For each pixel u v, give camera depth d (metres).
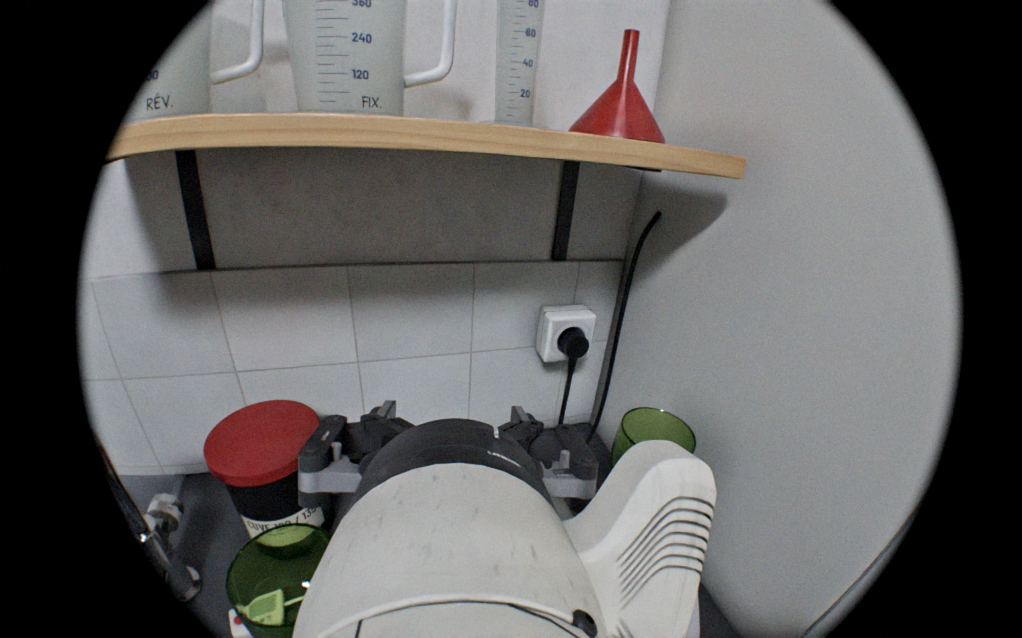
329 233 0.430
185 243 0.383
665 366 0.493
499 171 0.459
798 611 0.305
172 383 0.426
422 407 0.558
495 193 0.470
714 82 0.379
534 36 0.303
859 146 0.252
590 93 0.450
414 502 0.087
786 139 0.311
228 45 0.317
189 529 0.411
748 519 0.371
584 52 0.426
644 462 0.107
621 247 0.561
